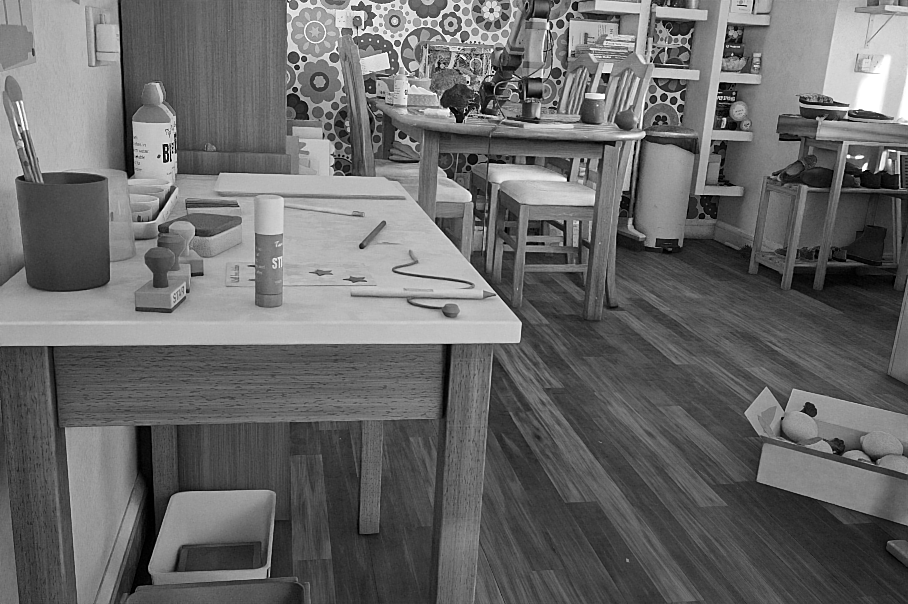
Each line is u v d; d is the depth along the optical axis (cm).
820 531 188.5
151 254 75.2
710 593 163.5
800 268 439.5
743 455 224.1
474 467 85.3
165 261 75.4
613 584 164.5
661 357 297.3
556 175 396.4
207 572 141.0
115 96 147.8
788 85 444.7
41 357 74.2
